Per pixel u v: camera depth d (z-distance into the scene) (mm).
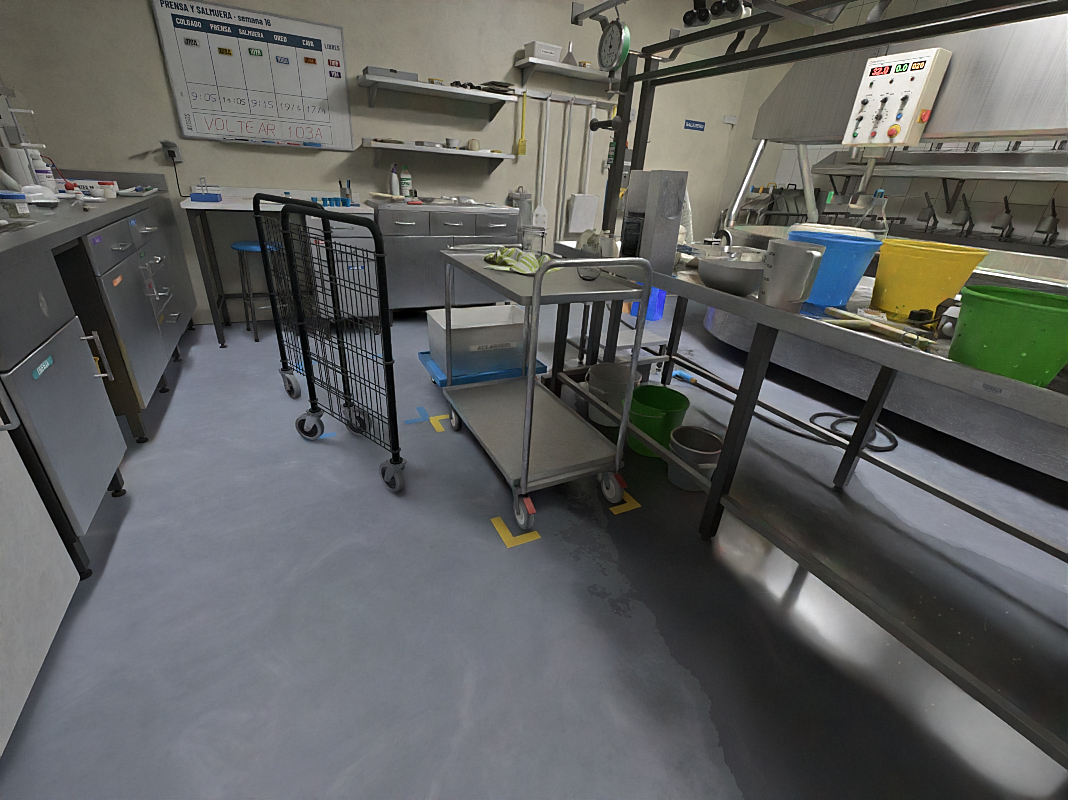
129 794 914
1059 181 3249
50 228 1451
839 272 1429
